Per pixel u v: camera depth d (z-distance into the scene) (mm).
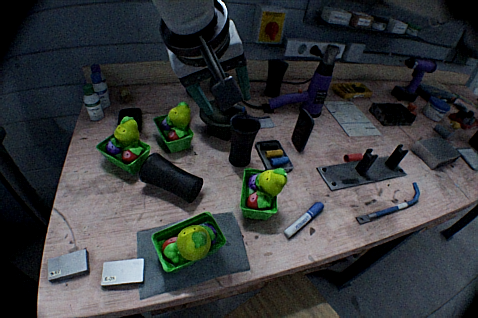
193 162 594
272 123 751
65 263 369
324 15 790
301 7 806
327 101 905
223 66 269
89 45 695
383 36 987
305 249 468
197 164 591
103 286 362
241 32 816
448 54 1176
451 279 1355
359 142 745
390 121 836
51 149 912
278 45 873
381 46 1025
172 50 219
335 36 928
